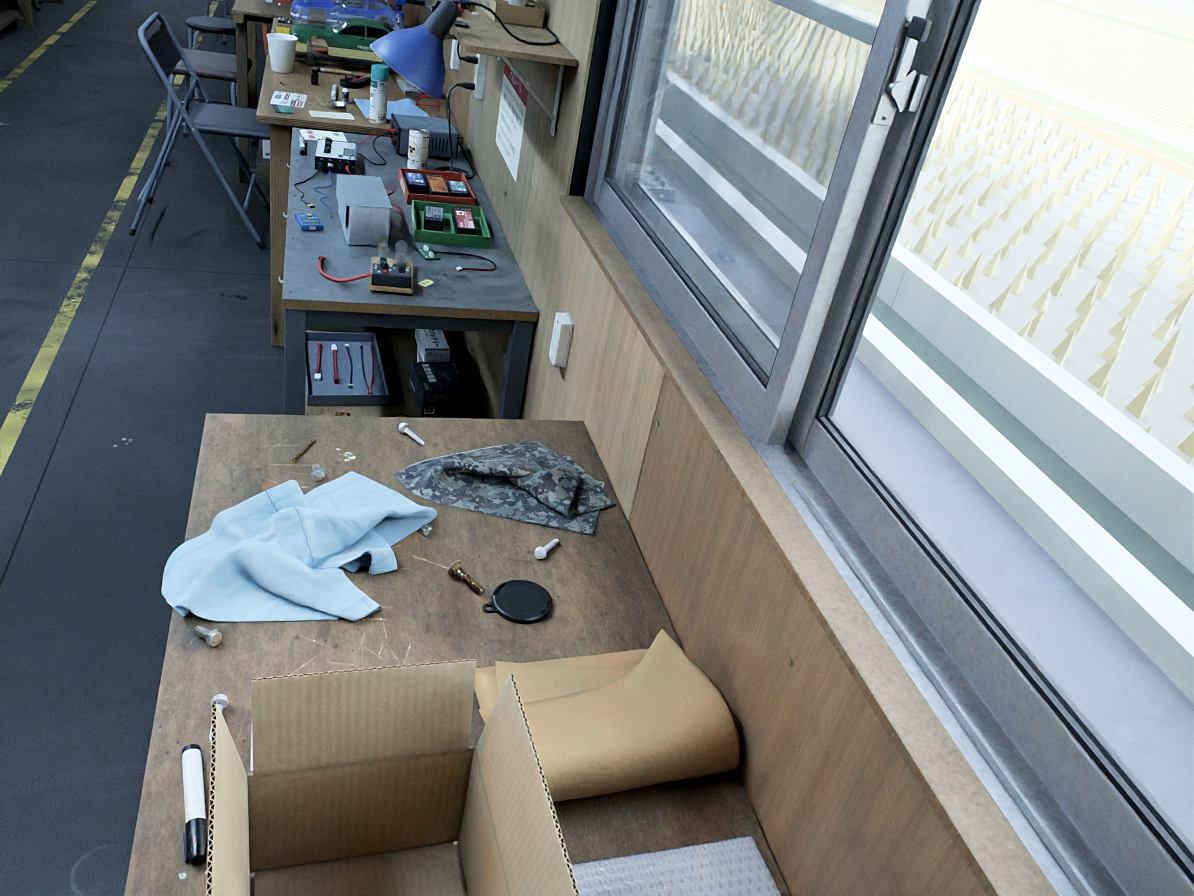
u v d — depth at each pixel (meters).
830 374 1.007
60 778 1.683
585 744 0.930
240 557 1.110
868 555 0.937
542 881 0.662
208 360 2.980
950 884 0.687
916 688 0.777
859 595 0.880
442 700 0.786
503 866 0.723
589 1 1.600
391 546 1.237
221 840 0.625
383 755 0.789
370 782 0.802
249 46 4.710
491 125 2.440
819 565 0.899
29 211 3.697
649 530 1.293
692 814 0.964
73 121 4.685
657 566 1.262
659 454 1.260
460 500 1.342
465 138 2.839
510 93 2.211
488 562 1.243
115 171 4.211
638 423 1.341
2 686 1.826
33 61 5.451
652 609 1.219
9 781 1.661
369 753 0.783
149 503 2.354
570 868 0.634
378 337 2.663
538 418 1.912
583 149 1.694
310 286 1.830
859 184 0.911
